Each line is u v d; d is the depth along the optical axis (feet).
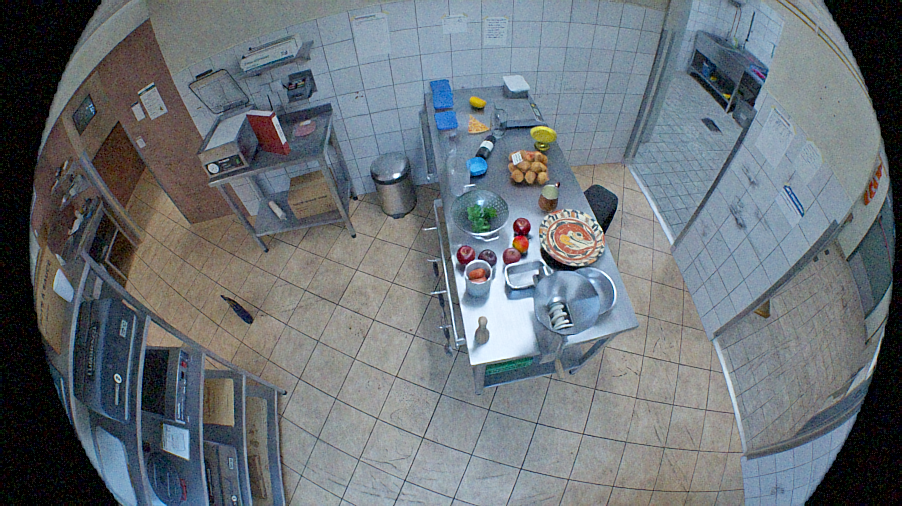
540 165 5.380
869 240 5.560
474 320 4.313
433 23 5.991
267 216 8.249
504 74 7.251
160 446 2.935
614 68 7.302
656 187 9.540
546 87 7.664
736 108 11.828
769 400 5.427
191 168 7.350
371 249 8.544
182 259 8.527
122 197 9.685
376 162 8.213
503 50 6.729
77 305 1.624
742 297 5.485
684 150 10.632
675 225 8.691
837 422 1.951
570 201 5.382
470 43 6.498
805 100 2.991
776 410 5.193
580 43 6.695
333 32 5.701
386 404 6.371
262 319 7.436
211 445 3.664
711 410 5.685
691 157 10.420
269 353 6.939
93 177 6.038
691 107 12.467
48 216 4.309
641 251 8.246
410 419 6.193
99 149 7.726
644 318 7.194
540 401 6.322
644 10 5.906
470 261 4.604
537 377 5.992
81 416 1.566
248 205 9.014
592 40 6.632
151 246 8.879
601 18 6.145
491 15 5.997
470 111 6.844
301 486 5.204
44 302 1.053
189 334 7.082
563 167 5.832
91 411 1.883
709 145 10.898
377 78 6.830
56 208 4.929
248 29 5.044
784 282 4.223
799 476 2.450
